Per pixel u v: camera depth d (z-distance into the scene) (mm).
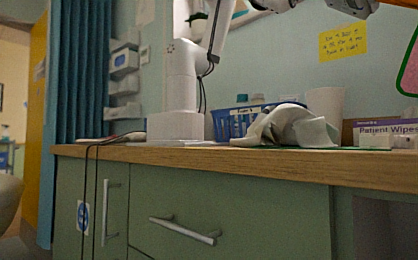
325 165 266
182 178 470
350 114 694
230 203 388
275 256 332
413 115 503
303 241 307
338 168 257
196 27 1120
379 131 506
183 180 468
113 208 652
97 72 1622
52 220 1440
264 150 319
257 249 351
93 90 1559
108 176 682
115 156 598
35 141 2044
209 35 697
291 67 821
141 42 1482
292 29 826
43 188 1411
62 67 1475
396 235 600
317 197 298
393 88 630
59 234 927
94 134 1604
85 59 1536
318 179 271
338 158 258
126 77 1588
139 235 561
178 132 560
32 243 1923
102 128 1647
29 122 2222
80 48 1572
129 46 1504
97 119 1599
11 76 3829
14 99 3844
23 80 3941
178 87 590
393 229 605
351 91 695
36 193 1935
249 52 941
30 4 2394
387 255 537
